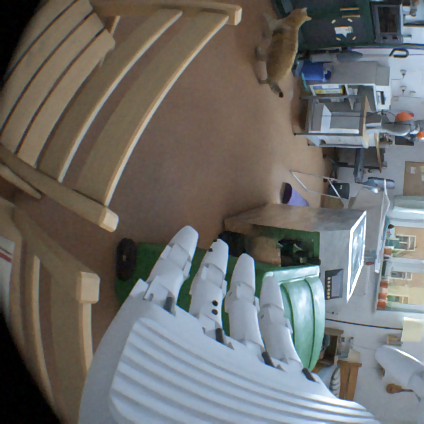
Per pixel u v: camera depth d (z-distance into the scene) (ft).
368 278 11.444
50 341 0.984
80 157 1.768
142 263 2.252
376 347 10.711
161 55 0.832
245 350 0.221
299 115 8.458
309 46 6.793
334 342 11.005
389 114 11.668
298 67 7.462
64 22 0.534
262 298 0.438
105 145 0.630
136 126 0.702
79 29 0.695
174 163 3.518
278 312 0.418
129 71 2.256
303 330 2.411
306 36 6.403
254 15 4.833
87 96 0.635
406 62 8.330
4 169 0.333
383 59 8.390
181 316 0.185
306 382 0.227
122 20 1.800
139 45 0.805
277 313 0.412
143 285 0.184
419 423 0.219
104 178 0.600
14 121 0.397
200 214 4.274
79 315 0.367
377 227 7.439
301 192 9.329
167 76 0.811
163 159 3.264
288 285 2.349
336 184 12.717
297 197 8.514
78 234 1.776
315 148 10.396
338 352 10.281
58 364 0.290
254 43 5.156
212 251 0.399
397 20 5.502
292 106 7.826
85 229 1.892
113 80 0.710
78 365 0.311
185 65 0.882
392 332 10.831
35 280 0.403
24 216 0.467
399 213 12.555
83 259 1.822
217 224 4.805
